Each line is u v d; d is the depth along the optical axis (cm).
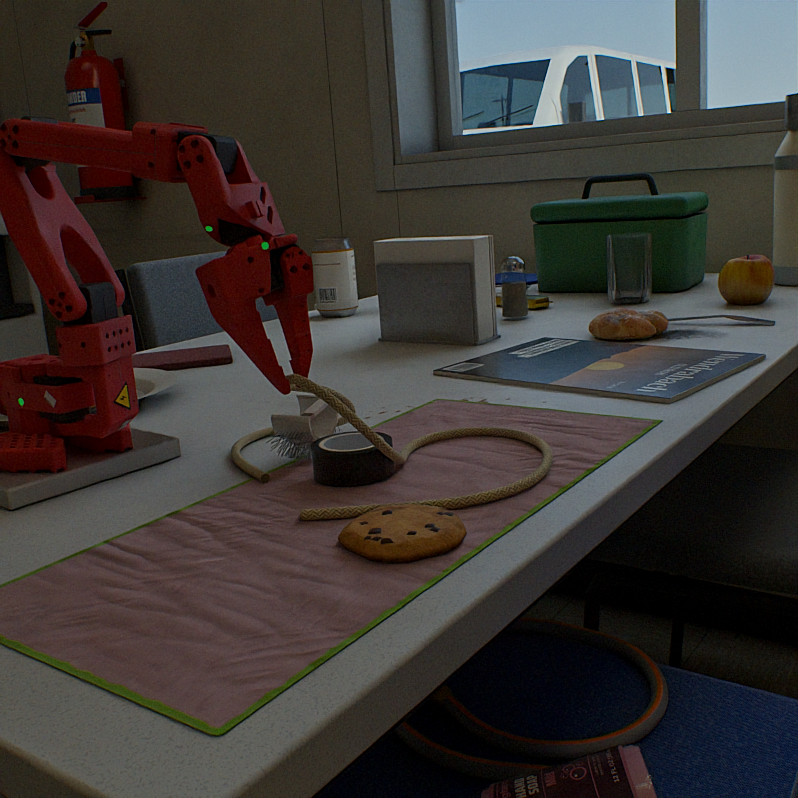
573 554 52.3
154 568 49.8
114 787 31.4
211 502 60.0
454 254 108.3
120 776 32.0
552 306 136.3
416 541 48.3
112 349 63.9
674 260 139.3
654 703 76.5
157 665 39.4
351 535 49.9
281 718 34.9
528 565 47.6
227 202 56.8
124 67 249.7
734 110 174.4
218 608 44.4
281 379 59.8
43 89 272.9
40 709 36.7
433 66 210.5
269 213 61.6
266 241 57.8
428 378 93.1
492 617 44.8
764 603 107.0
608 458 62.8
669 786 68.3
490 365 94.7
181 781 31.5
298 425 65.5
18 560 52.6
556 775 57.2
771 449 145.1
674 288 140.6
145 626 43.1
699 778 68.9
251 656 39.5
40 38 268.2
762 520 117.0
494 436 70.2
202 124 237.1
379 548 48.2
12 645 42.1
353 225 215.6
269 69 219.6
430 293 111.0
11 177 61.1
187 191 246.3
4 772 34.9
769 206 160.0
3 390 69.2
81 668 39.6
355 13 201.4
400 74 200.4
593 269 146.2
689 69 177.6
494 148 189.0
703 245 148.5
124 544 53.7
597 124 191.1
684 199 136.8
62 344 62.9
